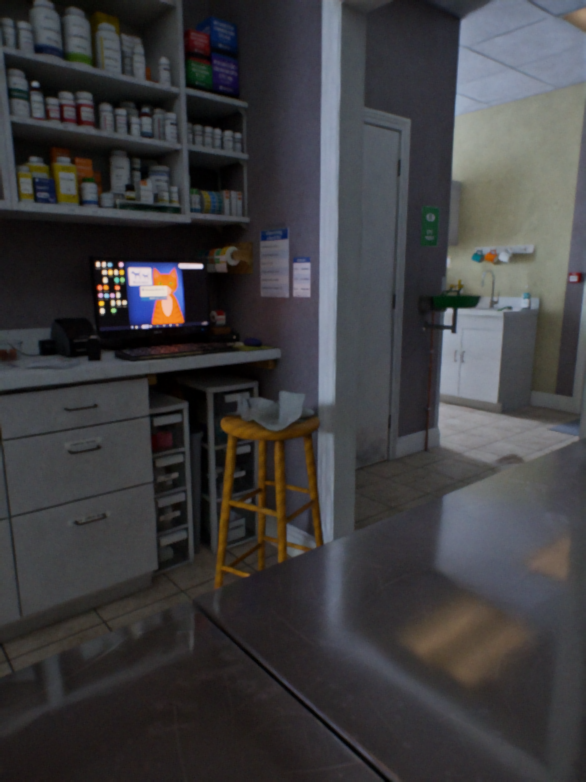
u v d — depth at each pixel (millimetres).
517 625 445
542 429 4405
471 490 727
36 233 2073
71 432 1806
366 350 3361
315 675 390
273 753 326
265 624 447
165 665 400
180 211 2148
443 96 3431
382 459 3627
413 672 392
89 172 1953
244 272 2394
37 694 373
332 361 2041
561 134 4717
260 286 2340
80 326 2063
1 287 2028
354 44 1858
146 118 1986
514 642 425
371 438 3520
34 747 331
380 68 3062
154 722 349
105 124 1900
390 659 406
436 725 346
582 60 4087
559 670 395
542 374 5120
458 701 366
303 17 1936
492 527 619
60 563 1853
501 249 5255
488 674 390
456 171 5534
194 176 2441
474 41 3750
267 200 2226
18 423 1698
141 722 349
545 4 3249
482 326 4872
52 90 2007
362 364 3358
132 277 2161
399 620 452
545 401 5117
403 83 3194
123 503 1964
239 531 2515
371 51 3001
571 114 4636
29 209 1776
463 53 3951
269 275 2279
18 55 1695
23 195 1769
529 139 4932
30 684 382
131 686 380
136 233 2316
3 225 2000
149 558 2068
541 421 4650
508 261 5150
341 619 453
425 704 363
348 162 1925
